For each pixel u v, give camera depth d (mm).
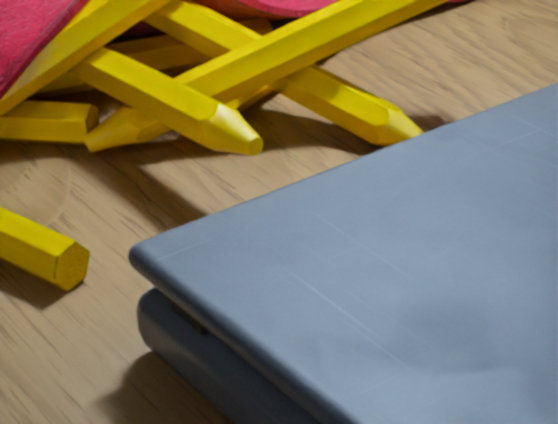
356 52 438
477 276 270
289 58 374
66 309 314
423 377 242
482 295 264
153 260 279
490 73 422
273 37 376
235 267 275
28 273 328
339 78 384
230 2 413
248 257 278
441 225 287
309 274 272
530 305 261
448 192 300
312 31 374
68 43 372
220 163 374
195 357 274
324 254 279
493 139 321
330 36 374
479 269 272
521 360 245
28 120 379
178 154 379
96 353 298
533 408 233
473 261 275
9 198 360
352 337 253
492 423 230
